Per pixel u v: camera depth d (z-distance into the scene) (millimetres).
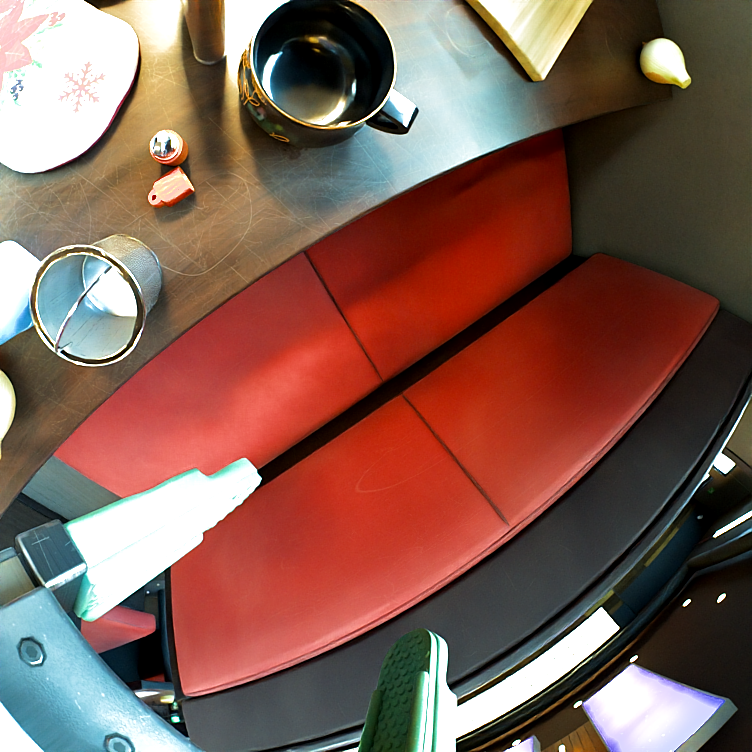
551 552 372
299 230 232
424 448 544
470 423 541
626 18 206
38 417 186
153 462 561
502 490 437
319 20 132
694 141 346
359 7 111
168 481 69
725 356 419
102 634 792
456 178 549
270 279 500
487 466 472
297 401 660
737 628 1277
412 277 626
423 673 73
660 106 359
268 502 586
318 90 174
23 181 107
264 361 575
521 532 415
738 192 323
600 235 724
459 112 229
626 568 307
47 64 64
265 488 623
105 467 506
